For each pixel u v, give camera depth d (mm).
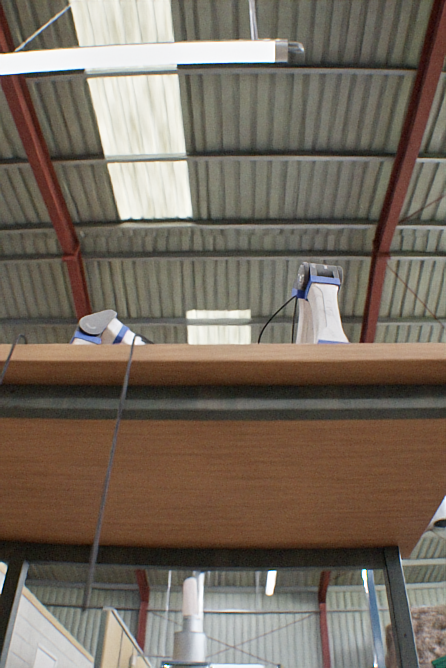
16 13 5495
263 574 13931
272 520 1173
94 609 13921
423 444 950
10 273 8914
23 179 7504
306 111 6559
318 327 1109
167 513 1157
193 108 6541
